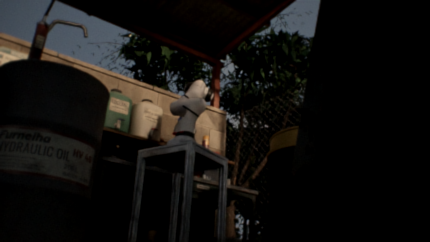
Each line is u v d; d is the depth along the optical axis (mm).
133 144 3129
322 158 69
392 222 60
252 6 3741
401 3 81
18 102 1736
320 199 66
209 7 3766
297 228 67
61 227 1647
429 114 70
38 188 1616
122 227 3065
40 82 1781
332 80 77
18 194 1585
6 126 1692
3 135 1676
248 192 3088
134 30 3762
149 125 3103
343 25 84
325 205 65
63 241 1645
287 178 2094
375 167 64
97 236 2935
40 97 1754
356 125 69
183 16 3878
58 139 1726
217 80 4175
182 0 3665
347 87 75
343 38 82
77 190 1746
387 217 60
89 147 1855
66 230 1667
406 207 61
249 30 3886
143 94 3541
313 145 73
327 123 73
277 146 2211
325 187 66
